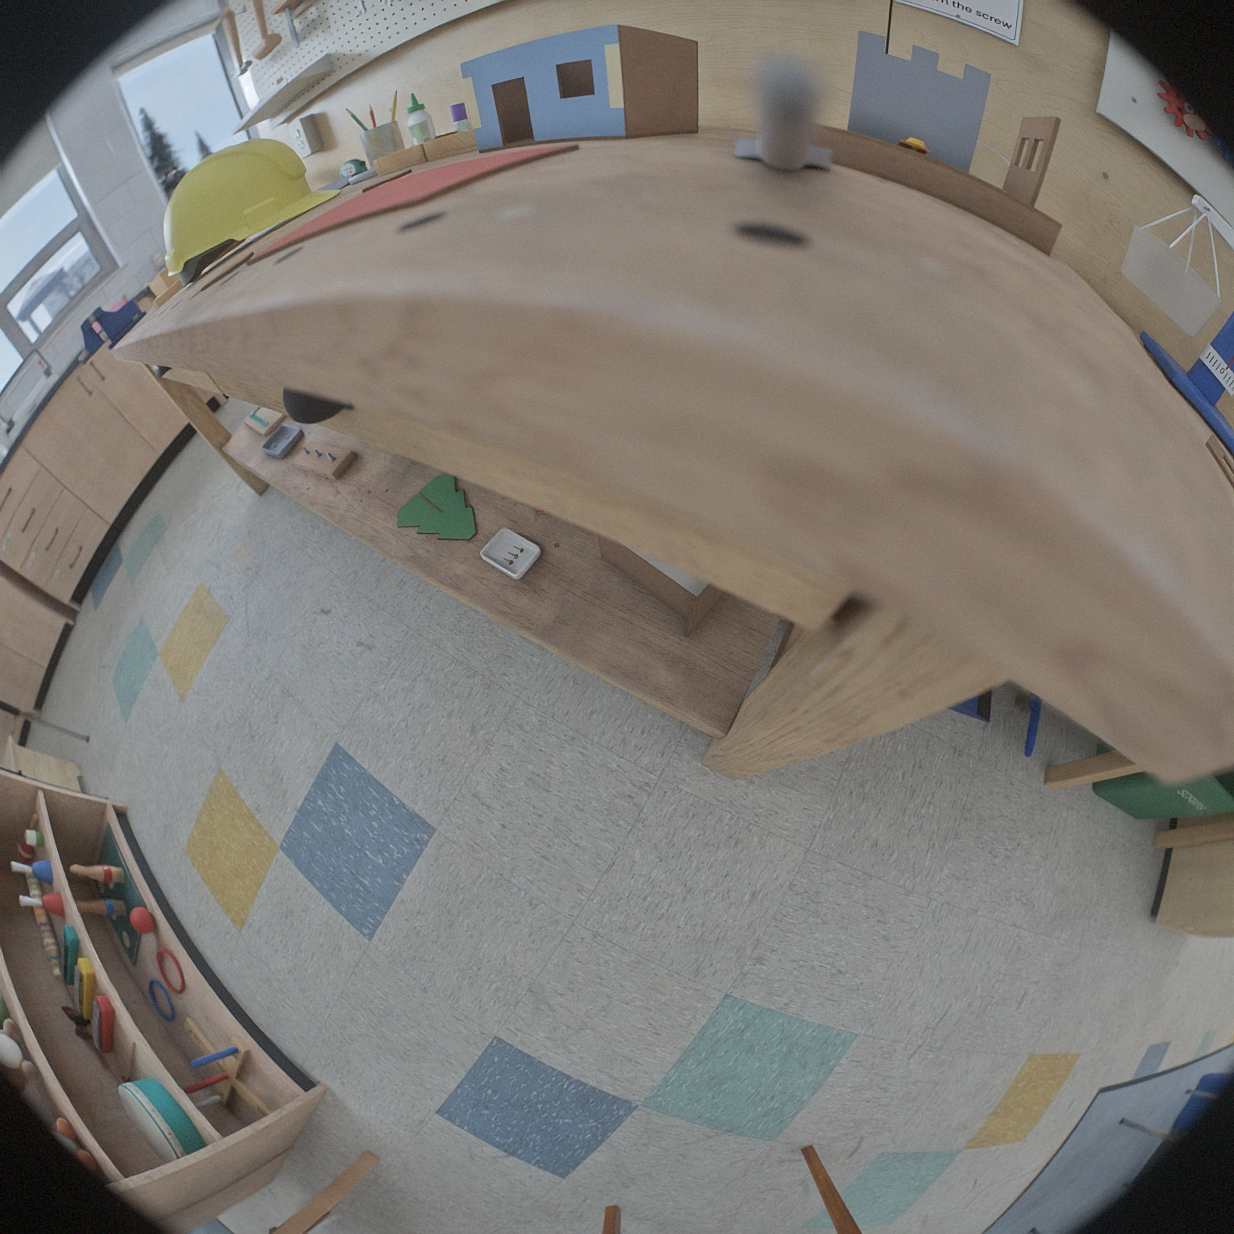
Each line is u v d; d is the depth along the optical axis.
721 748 0.528
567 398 0.080
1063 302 0.076
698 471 0.080
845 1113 0.393
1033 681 0.068
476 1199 0.304
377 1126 0.393
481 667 0.841
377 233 0.104
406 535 0.685
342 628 0.898
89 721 0.818
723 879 0.652
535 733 0.781
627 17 0.188
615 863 0.677
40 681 0.824
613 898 0.651
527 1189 0.336
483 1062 0.506
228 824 0.702
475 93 0.179
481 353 0.078
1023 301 0.067
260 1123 0.212
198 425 0.808
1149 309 0.167
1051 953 0.453
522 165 0.149
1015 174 0.117
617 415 0.078
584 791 0.733
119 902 0.475
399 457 0.772
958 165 0.161
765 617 0.584
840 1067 0.454
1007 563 0.054
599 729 0.778
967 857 0.605
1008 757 0.674
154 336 0.175
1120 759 0.427
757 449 0.068
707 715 0.535
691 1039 0.523
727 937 0.607
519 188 0.110
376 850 0.692
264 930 0.598
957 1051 0.408
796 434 0.061
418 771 0.758
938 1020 0.459
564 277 0.061
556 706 0.800
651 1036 0.531
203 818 0.703
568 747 0.767
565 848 0.692
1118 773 0.431
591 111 0.182
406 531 0.688
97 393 0.792
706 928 0.617
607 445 0.087
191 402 0.751
